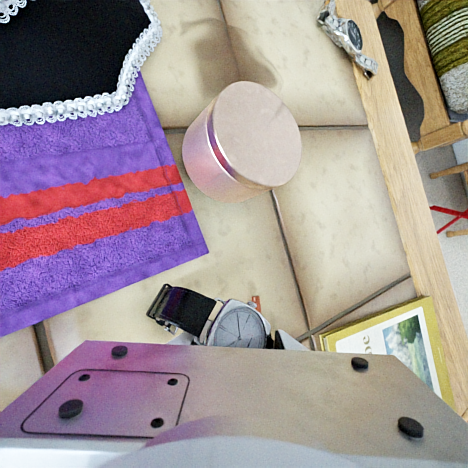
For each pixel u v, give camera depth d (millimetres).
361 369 113
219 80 274
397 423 84
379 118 413
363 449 75
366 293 335
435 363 368
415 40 1257
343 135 362
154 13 249
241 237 258
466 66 1114
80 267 186
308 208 308
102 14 199
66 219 187
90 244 192
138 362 111
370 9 451
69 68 186
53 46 176
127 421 81
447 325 417
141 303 206
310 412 87
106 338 191
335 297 308
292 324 272
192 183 242
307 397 94
